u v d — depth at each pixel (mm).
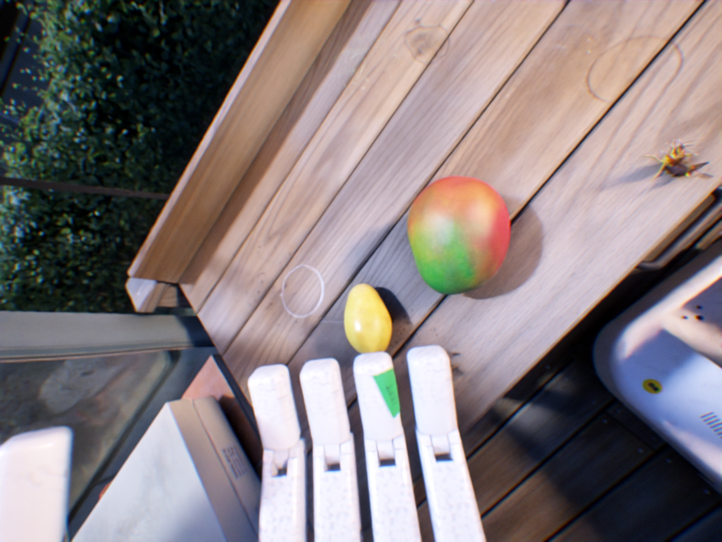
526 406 985
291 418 108
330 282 421
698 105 258
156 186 2631
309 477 392
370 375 100
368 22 458
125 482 626
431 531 1069
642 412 591
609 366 633
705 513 772
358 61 456
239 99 461
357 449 365
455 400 318
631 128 278
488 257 264
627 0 295
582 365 905
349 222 420
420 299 353
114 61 1857
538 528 924
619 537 834
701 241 840
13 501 73
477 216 259
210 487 519
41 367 2776
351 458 106
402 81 411
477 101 355
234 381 713
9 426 3188
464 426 311
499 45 352
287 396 107
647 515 814
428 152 376
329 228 436
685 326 682
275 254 482
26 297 2345
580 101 302
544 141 313
